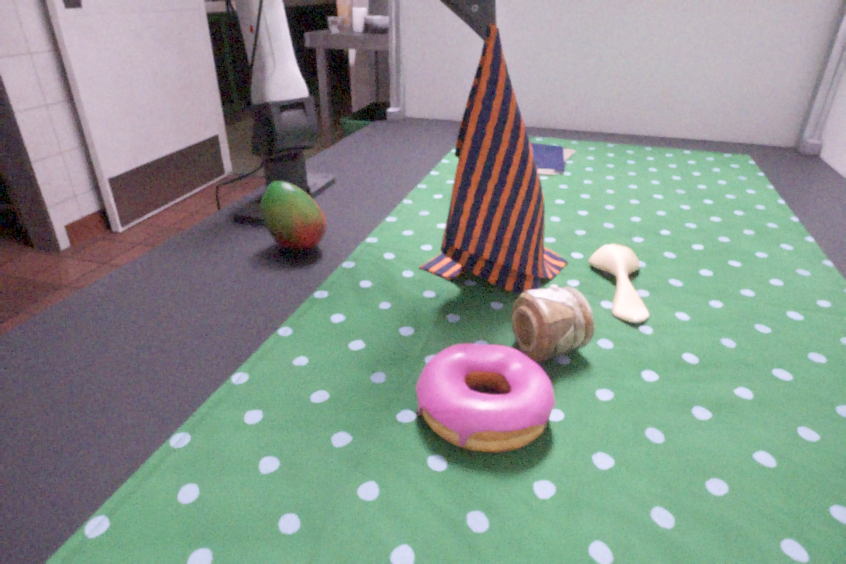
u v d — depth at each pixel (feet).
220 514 1.118
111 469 1.221
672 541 1.075
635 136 3.945
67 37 7.126
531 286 1.933
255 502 1.145
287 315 1.790
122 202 8.376
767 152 3.604
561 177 3.084
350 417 1.370
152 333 1.690
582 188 2.922
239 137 13.643
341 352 1.610
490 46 1.667
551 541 1.069
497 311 1.820
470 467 1.233
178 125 9.356
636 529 1.098
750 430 1.345
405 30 4.124
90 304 1.837
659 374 1.535
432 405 1.269
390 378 1.507
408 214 2.569
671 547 1.063
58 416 1.367
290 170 2.575
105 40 7.700
